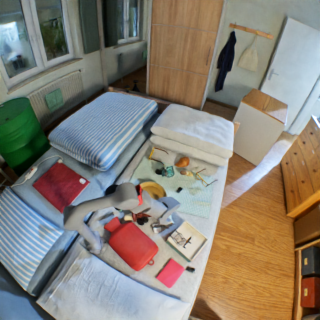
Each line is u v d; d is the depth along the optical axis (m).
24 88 1.701
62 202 0.958
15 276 0.550
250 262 1.213
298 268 1.060
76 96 2.609
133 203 0.466
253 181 1.896
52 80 2.088
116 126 1.326
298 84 2.124
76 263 0.668
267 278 1.087
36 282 0.608
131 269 0.745
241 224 1.494
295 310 0.814
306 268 0.982
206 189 1.137
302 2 1.367
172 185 1.148
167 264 0.768
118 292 0.584
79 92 2.640
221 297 1.012
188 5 1.719
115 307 0.529
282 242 1.324
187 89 2.660
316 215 1.137
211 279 1.126
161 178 1.185
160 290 0.676
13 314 0.348
